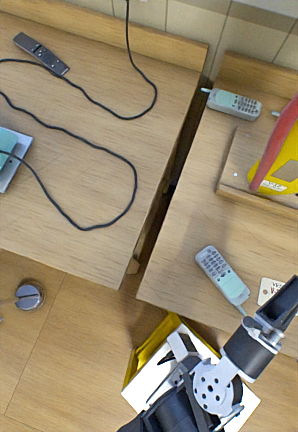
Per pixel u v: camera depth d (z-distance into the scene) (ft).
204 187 1.864
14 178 1.857
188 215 1.810
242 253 1.750
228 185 1.808
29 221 1.781
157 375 2.744
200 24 1.791
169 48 1.993
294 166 1.351
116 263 1.720
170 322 3.865
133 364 3.395
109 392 4.049
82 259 1.722
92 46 2.161
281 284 1.697
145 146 1.938
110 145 1.936
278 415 4.009
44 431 3.905
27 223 1.777
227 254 1.747
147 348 3.771
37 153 1.909
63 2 1.977
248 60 1.869
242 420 2.654
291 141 1.187
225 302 1.669
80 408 3.988
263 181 1.623
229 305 1.665
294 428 3.970
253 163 1.853
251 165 1.849
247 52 1.866
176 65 2.127
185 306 1.659
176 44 1.939
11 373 4.092
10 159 1.823
